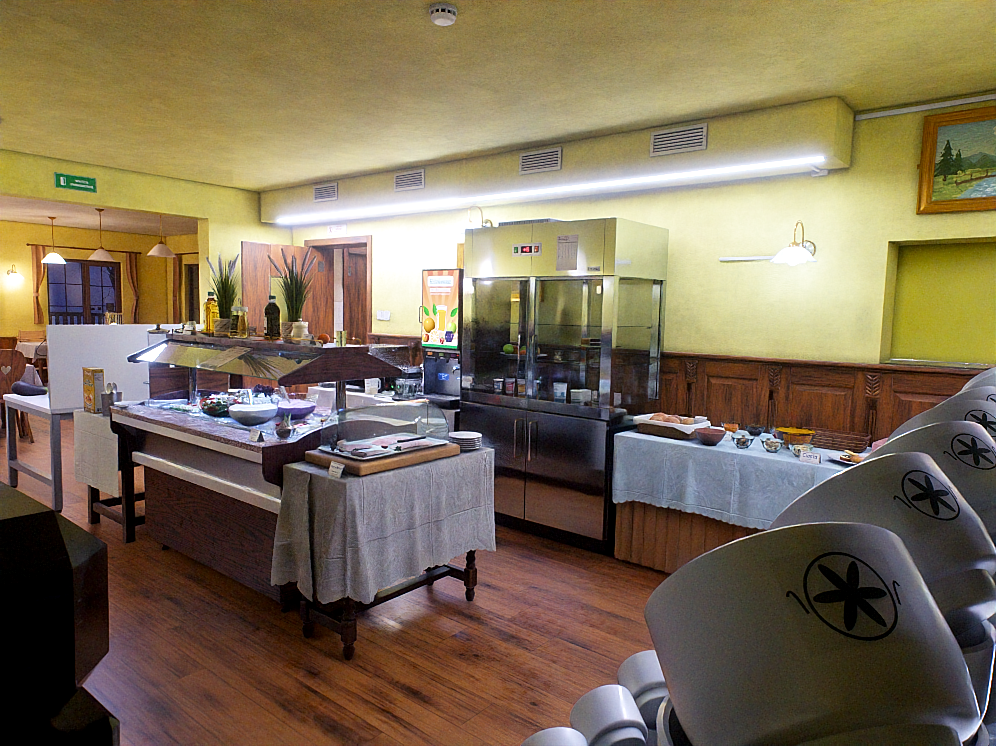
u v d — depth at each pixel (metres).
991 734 0.402
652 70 3.129
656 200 4.493
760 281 4.094
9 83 3.591
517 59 3.025
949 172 3.461
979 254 3.668
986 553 0.278
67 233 11.920
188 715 2.440
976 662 0.276
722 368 4.240
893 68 3.067
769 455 3.427
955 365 3.570
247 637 3.004
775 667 0.178
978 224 3.413
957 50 2.857
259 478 3.192
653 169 4.108
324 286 7.082
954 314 3.751
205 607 3.290
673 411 4.471
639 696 0.840
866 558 0.191
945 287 3.770
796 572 0.188
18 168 5.280
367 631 3.076
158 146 4.928
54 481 4.661
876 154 3.675
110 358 4.854
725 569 0.197
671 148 4.022
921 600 0.189
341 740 2.313
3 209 9.840
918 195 3.534
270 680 2.668
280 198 6.609
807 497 0.302
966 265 3.706
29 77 3.481
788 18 2.564
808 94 3.436
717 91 3.409
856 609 0.180
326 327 7.194
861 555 0.191
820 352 3.903
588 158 4.391
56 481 4.670
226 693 2.577
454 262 5.681
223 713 2.454
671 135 4.018
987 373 0.911
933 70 3.088
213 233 6.486
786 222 3.982
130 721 2.403
